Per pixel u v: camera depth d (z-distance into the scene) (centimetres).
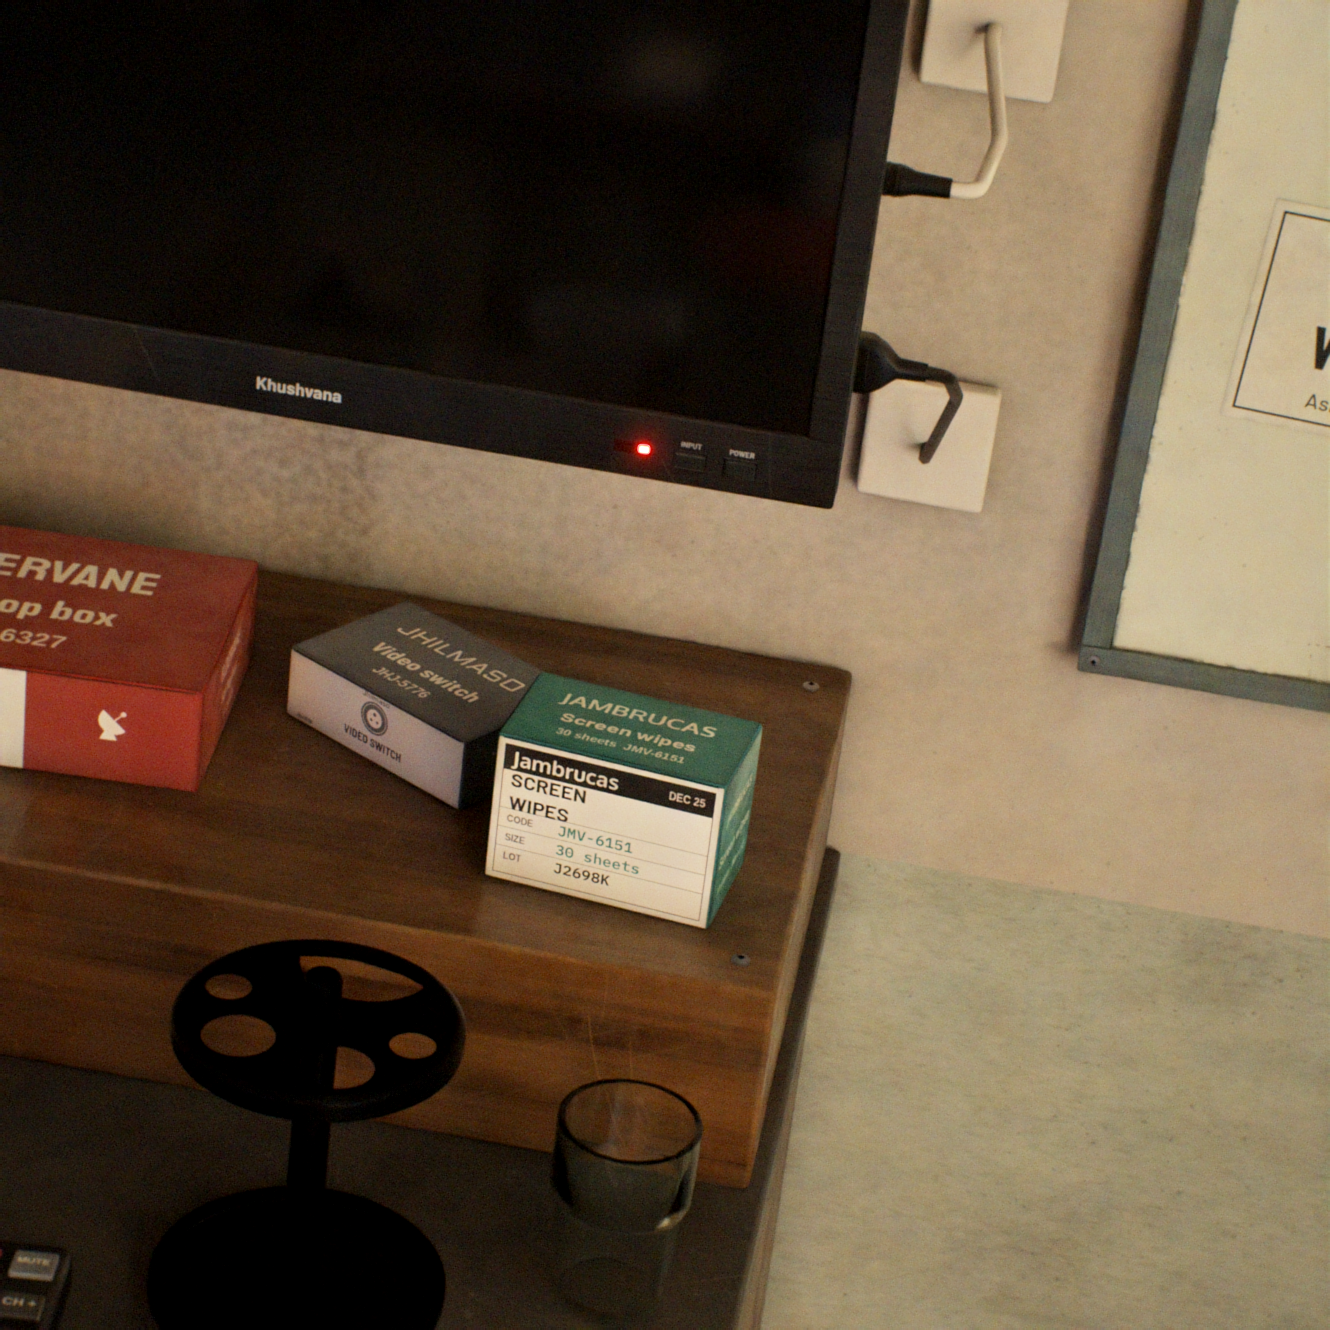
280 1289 144.1
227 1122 154.3
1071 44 160.4
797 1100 187.6
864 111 140.7
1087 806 177.3
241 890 151.7
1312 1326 189.0
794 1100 185.3
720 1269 149.2
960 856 179.6
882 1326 193.2
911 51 161.6
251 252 147.5
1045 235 164.5
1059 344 166.7
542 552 175.6
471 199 145.0
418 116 143.8
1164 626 170.8
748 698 171.6
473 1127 154.6
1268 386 164.6
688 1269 148.9
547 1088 153.1
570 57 141.7
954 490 169.0
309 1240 142.7
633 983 150.1
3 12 144.5
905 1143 187.8
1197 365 164.7
